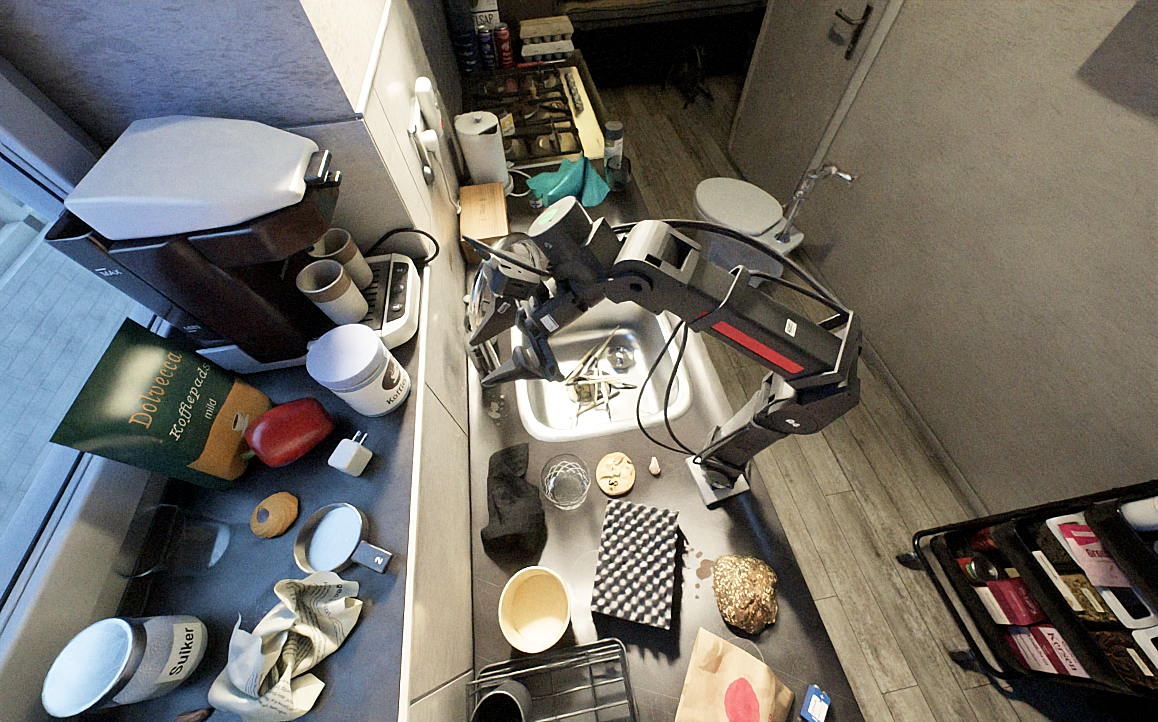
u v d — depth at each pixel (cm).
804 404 41.9
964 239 146.2
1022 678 130.0
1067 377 123.2
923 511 158.6
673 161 296.3
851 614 140.8
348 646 44.0
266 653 41.3
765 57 236.6
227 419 51.6
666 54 342.3
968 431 156.3
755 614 63.9
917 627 138.2
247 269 51.4
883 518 157.7
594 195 127.3
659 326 100.2
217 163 43.9
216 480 51.4
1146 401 107.4
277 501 51.1
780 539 72.6
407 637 44.2
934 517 157.3
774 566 70.2
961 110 140.1
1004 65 125.9
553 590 68.5
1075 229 115.8
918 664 132.7
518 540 71.0
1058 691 128.0
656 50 340.5
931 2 144.0
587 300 43.8
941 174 150.4
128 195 39.2
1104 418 116.3
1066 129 114.2
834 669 62.2
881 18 162.6
